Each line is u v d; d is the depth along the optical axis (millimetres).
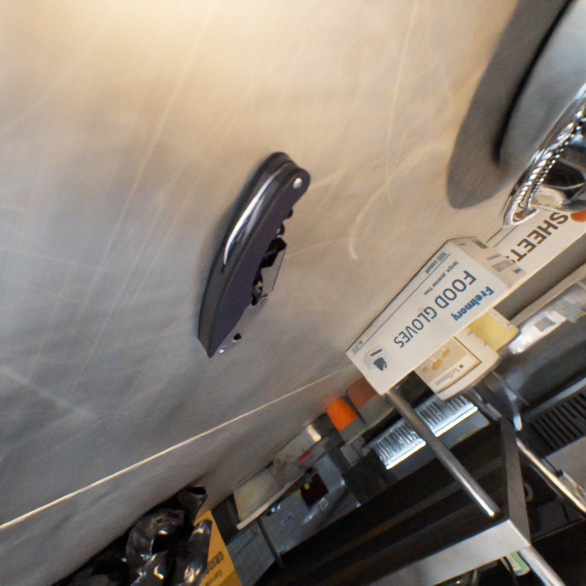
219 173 96
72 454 176
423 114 139
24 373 108
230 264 117
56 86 59
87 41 57
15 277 81
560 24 144
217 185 99
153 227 96
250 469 1097
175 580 453
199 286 133
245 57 76
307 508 7864
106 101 66
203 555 482
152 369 160
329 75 94
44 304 93
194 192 96
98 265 94
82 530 314
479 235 443
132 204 86
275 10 72
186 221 102
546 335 3013
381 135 132
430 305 369
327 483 8876
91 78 61
